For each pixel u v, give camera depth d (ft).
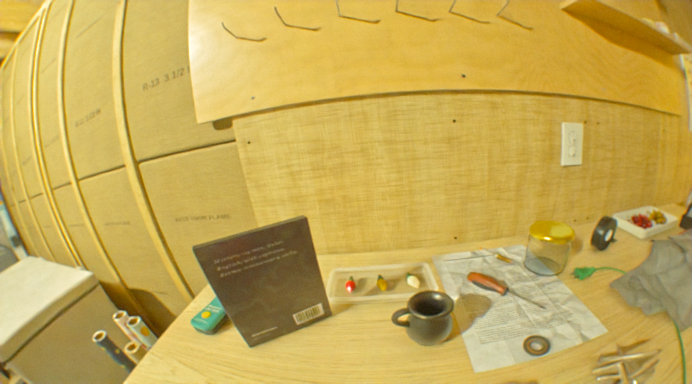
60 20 1.119
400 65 1.299
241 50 1.310
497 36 1.153
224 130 1.613
